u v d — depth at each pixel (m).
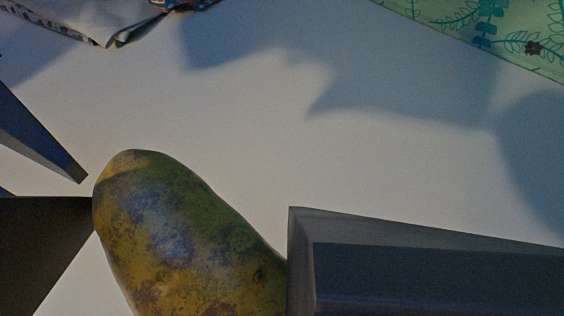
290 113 0.347
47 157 0.117
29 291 0.089
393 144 0.315
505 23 0.346
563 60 0.328
